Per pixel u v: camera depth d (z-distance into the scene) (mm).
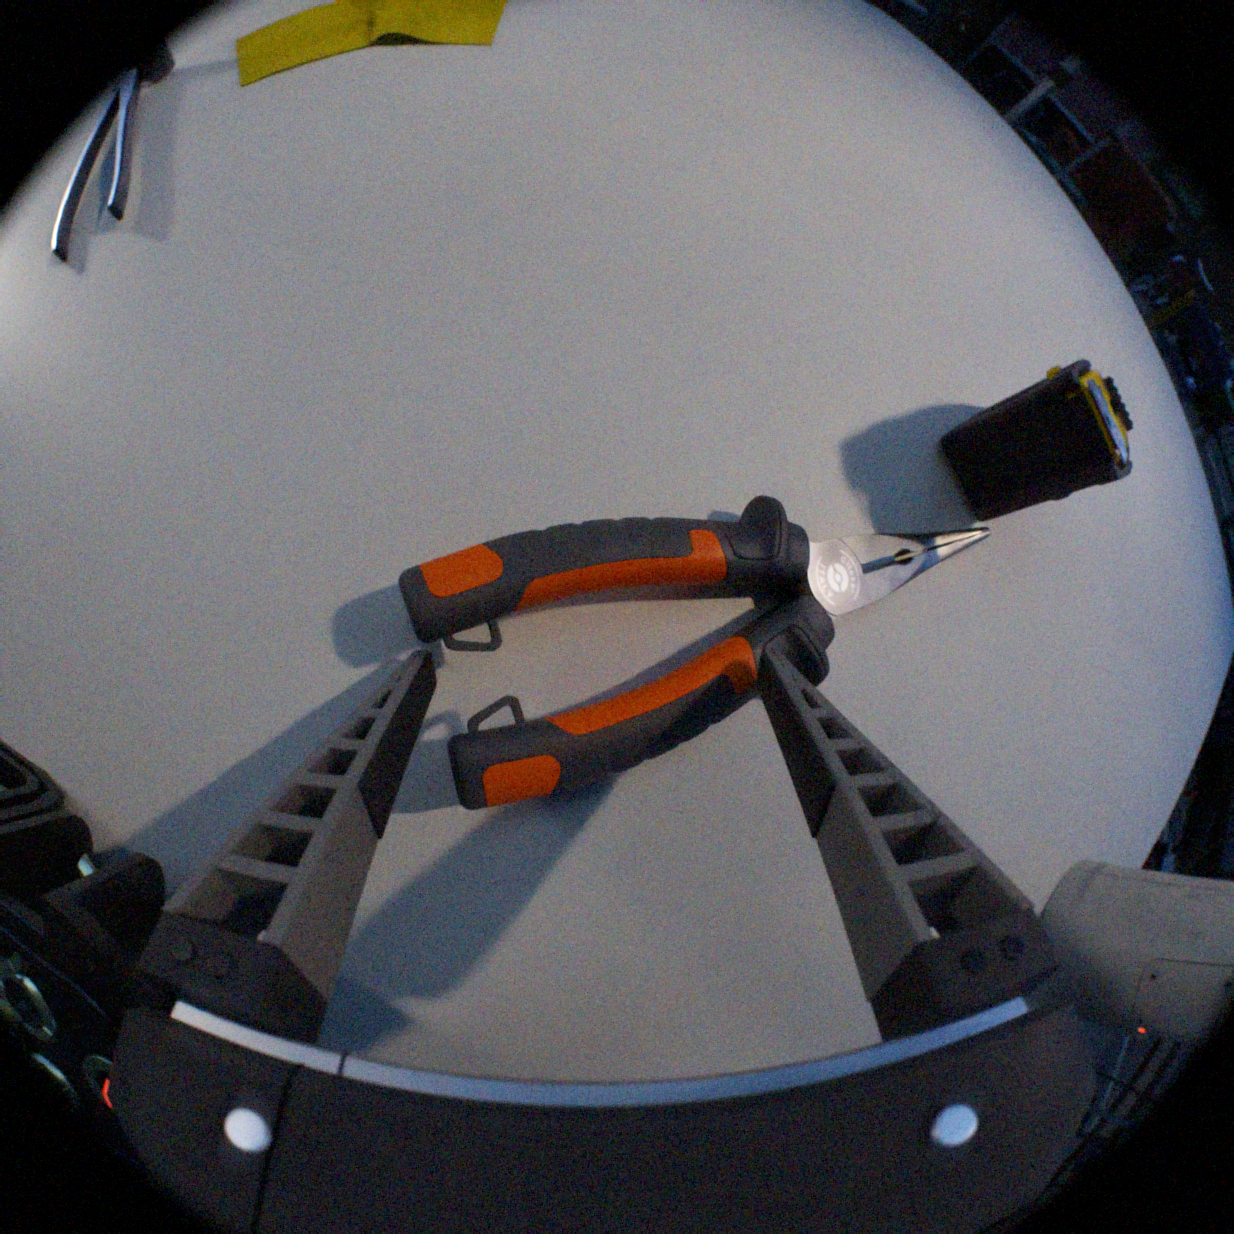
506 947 145
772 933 168
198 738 128
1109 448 138
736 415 186
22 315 108
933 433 216
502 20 192
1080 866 218
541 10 202
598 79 199
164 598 129
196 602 132
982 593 213
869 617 192
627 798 160
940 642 201
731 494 181
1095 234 2192
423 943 139
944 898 75
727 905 165
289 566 142
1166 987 112
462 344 163
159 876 108
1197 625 332
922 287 235
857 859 82
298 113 153
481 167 173
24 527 111
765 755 174
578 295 176
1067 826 223
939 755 196
